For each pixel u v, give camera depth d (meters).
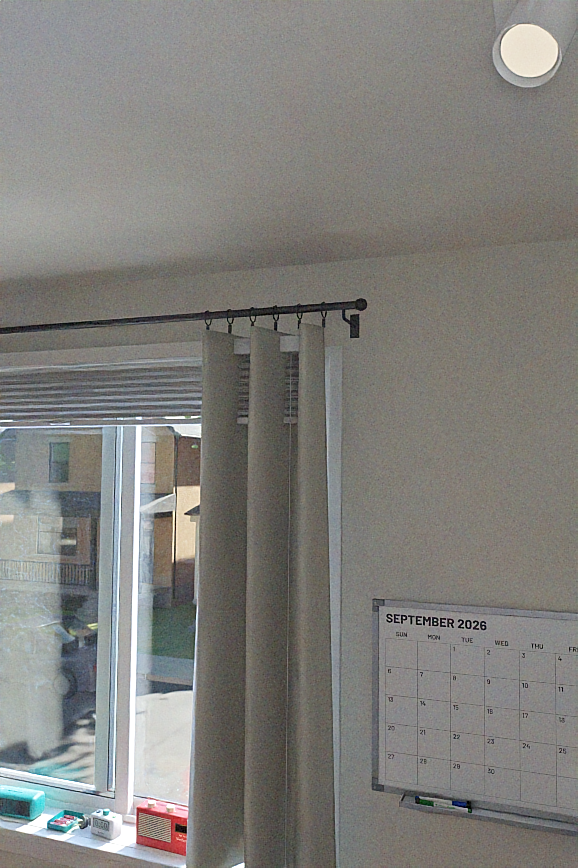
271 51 0.928
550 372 1.653
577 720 1.583
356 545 1.787
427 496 1.734
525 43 0.658
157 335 2.019
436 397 1.740
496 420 1.688
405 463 1.757
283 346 1.797
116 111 1.087
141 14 0.855
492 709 1.645
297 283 1.882
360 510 1.789
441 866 1.674
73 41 0.910
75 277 2.027
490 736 1.643
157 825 1.954
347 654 1.779
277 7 0.840
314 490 1.687
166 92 1.031
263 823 1.698
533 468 1.654
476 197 1.411
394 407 1.774
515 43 0.662
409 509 1.747
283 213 1.509
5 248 1.767
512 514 1.664
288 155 1.233
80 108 1.079
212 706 1.756
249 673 1.688
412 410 1.758
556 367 1.649
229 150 1.216
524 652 1.628
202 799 1.734
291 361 1.808
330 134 1.154
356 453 1.801
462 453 1.711
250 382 1.727
